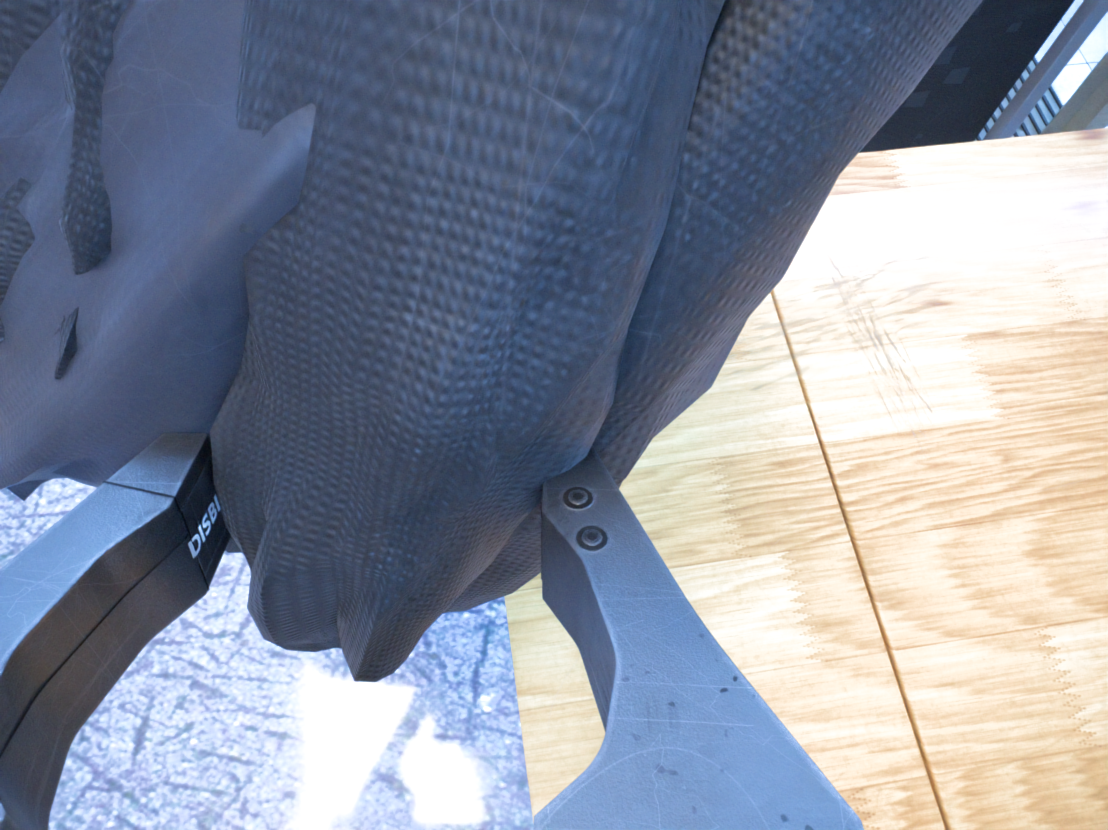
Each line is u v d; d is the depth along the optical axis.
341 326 0.128
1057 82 1.588
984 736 0.340
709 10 0.119
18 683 0.122
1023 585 0.369
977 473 0.392
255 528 0.159
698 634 0.123
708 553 0.370
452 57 0.110
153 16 0.131
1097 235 0.459
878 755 0.335
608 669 0.128
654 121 0.116
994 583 0.369
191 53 0.132
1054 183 0.475
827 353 0.418
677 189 0.129
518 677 0.343
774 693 0.344
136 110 0.138
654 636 0.123
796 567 0.368
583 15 0.105
